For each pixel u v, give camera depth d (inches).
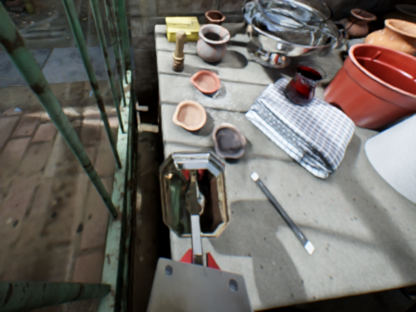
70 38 77.35
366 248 13.47
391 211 15.03
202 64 24.95
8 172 42.99
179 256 12.39
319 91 22.74
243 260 12.48
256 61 25.95
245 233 13.32
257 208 14.30
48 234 36.41
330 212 14.56
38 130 49.72
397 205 15.34
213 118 19.33
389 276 12.71
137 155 43.55
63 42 75.31
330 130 16.36
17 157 45.16
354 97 18.50
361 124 19.37
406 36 21.91
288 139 16.60
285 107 18.02
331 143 15.65
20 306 5.63
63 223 37.41
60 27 82.40
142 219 38.12
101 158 45.56
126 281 23.80
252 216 13.96
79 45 10.41
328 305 33.08
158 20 31.76
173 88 21.83
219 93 21.66
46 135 48.88
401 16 30.54
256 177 15.53
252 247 12.90
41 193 40.53
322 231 13.79
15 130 49.56
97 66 66.84
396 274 12.80
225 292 5.71
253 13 28.13
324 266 12.68
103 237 36.28
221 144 17.18
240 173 15.83
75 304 31.61
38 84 6.19
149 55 36.72
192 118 18.95
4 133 49.00
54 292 7.29
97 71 65.16
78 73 64.04
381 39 23.47
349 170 16.71
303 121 16.81
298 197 14.99
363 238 13.80
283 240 13.27
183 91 21.60
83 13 91.57
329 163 14.60
